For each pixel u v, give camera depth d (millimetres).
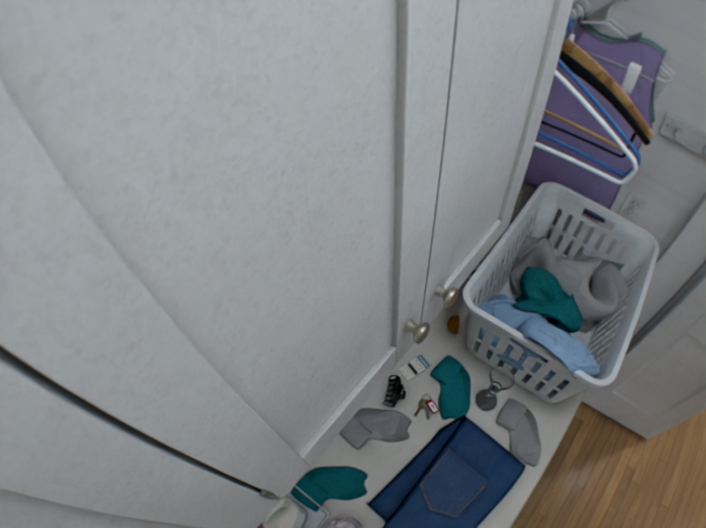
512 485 908
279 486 446
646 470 1765
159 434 209
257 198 189
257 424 310
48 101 85
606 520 1658
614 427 1899
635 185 1113
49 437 140
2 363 107
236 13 118
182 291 181
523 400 1060
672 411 1557
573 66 533
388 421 1040
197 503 293
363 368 486
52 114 89
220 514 345
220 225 179
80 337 134
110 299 139
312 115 185
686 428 1859
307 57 159
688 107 815
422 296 496
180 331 184
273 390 320
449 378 1090
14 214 89
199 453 257
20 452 128
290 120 176
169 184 143
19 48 67
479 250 622
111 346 150
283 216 214
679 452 1794
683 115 842
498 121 399
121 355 158
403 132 251
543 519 1690
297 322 293
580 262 1069
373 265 347
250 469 347
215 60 125
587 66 548
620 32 722
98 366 149
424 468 968
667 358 1380
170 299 177
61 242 109
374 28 178
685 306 1148
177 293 179
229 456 298
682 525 1592
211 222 173
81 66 87
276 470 407
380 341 482
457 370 1095
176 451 254
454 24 216
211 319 211
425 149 286
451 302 523
